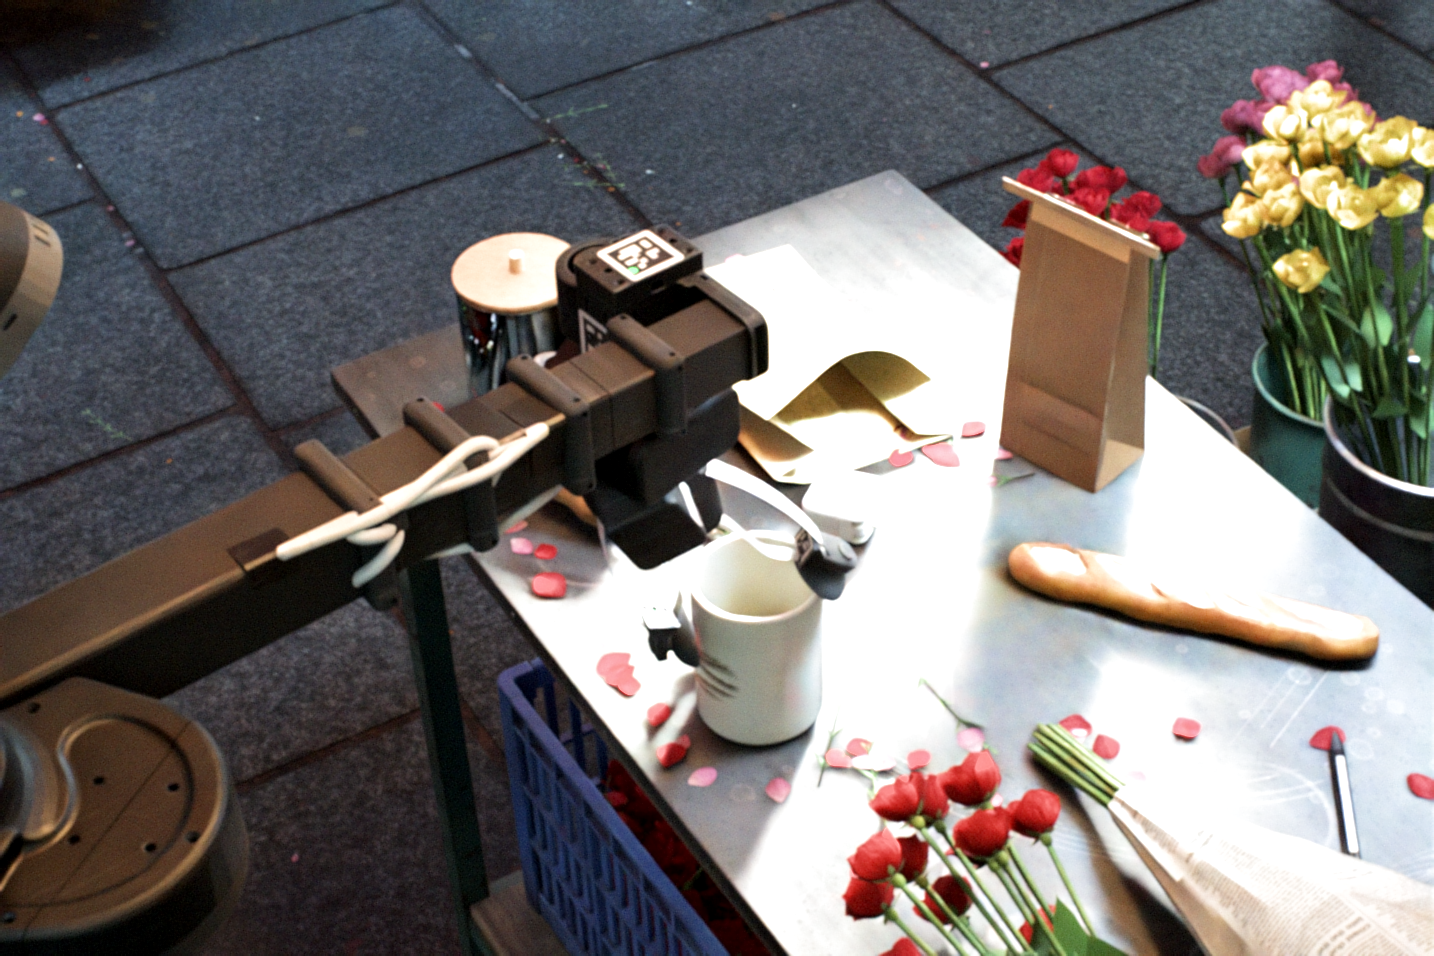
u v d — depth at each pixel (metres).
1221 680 1.481
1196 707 1.463
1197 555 1.573
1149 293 2.002
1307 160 1.591
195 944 0.843
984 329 1.776
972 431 1.678
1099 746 1.437
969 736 1.446
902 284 1.824
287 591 0.966
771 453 1.643
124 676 0.931
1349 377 1.614
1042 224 1.553
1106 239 1.520
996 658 1.503
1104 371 1.564
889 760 1.434
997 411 1.699
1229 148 2.029
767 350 1.089
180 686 0.954
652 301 1.098
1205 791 1.409
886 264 1.846
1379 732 1.441
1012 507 1.617
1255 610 1.493
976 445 1.670
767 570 1.451
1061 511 1.612
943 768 1.431
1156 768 1.425
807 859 1.377
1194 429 1.677
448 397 1.729
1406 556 1.647
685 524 1.207
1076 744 1.409
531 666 1.951
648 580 1.569
